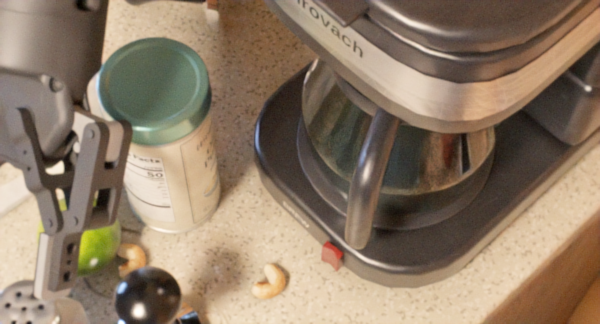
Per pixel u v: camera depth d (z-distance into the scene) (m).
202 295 0.758
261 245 0.777
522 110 0.789
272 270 0.758
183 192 0.728
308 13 0.560
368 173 0.624
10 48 0.548
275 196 0.775
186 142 0.676
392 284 0.746
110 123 0.555
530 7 0.498
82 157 0.554
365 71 0.554
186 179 0.715
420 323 0.752
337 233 0.740
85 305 0.752
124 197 0.793
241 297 0.758
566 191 0.802
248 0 0.879
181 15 0.871
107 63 0.669
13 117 0.570
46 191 0.571
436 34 0.494
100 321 0.747
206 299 0.756
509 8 0.498
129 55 0.673
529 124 0.784
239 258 0.772
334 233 0.741
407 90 0.541
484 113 0.549
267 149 0.770
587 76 0.695
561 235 0.786
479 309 0.757
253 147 0.815
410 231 0.742
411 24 0.495
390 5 0.499
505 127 0.782
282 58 0.853
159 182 0.709
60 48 0.555
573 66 0.699
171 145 0.668
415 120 0.561
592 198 0.800
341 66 0.572
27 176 0.571
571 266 1.049
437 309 0.757
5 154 0.588
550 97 0.742
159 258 0.770
